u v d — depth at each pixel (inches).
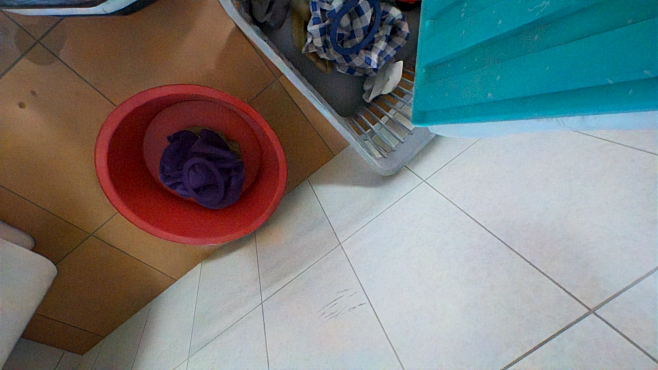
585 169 14.63
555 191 14.77
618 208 12.69
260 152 27.91
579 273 11.96
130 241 28.76
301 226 25.74
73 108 21.99
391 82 24.62
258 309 21.80
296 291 20.74
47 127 22.11
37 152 22.73
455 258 15.49
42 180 23.81
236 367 19.28
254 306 22.29
